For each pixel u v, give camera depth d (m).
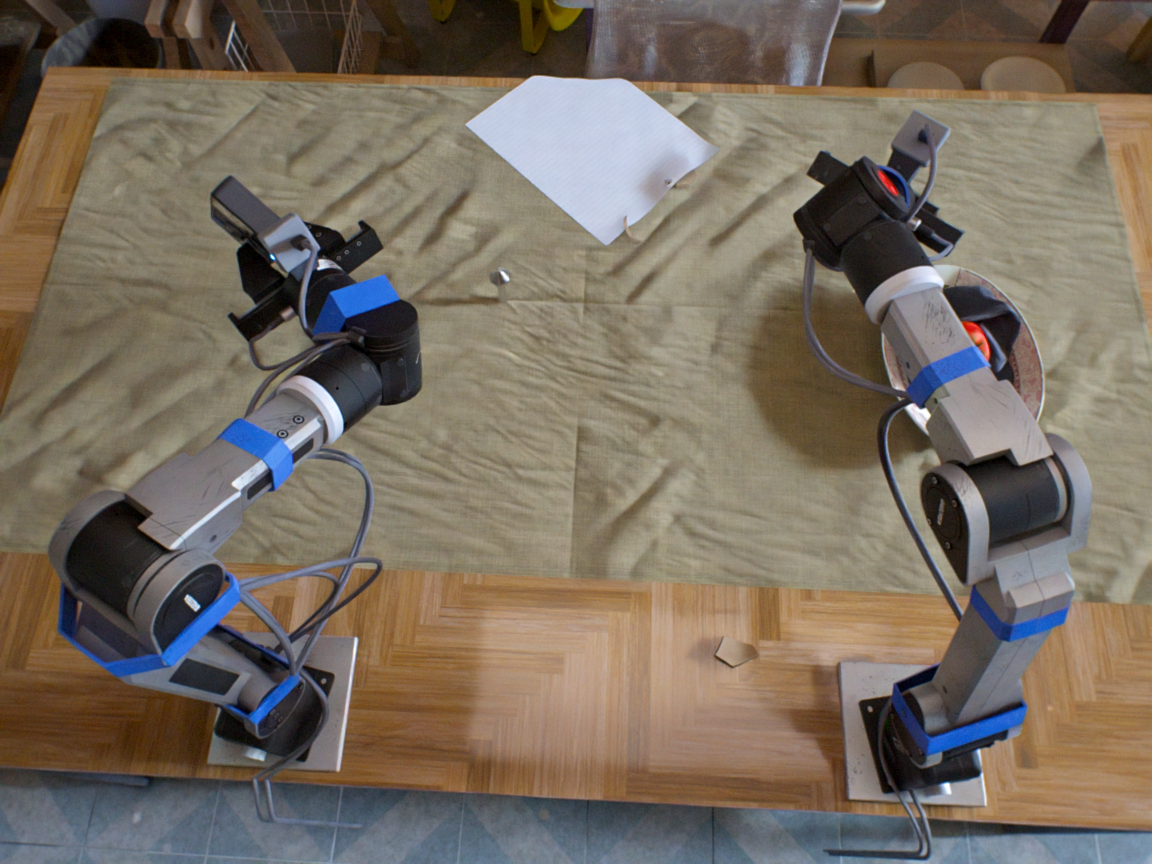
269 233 0.770
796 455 1.084
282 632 0.738
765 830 1.629
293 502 1.072
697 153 1.264
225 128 1.302
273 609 1.022
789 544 1.041
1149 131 1.271
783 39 1.361
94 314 1.181
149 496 0.611
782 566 1.031
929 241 0.853
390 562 1.041
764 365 1.134
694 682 0.982
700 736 0.960
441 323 1.166
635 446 1.093
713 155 1.267
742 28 1.349
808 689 0.977
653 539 1.046
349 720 0.973
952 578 1.022
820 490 1.066
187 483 0.624
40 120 1.315
